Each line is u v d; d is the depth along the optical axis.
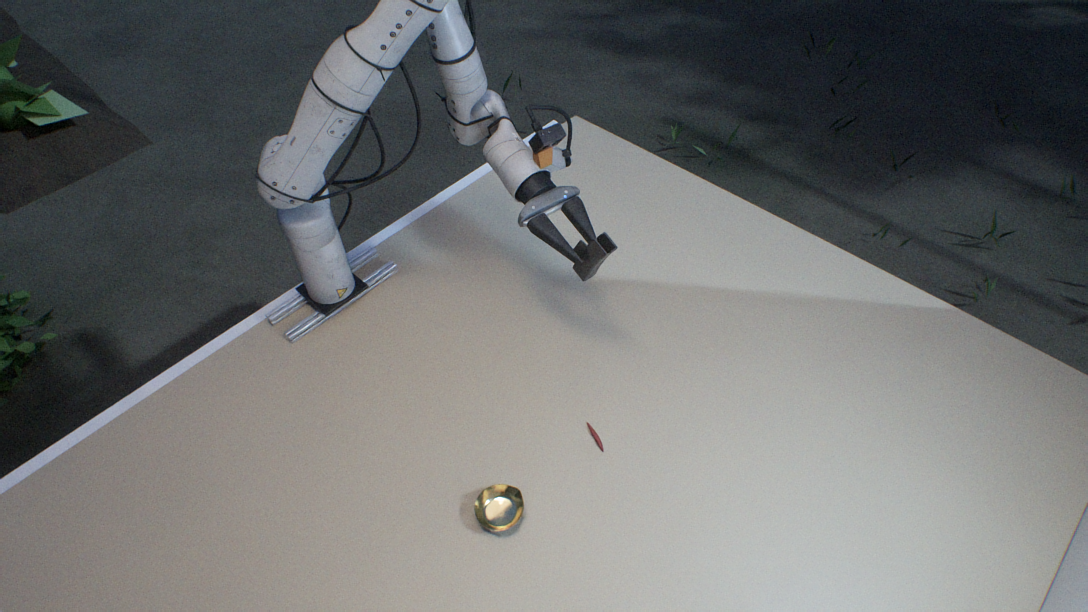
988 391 1.191
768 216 1.500
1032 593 0.967
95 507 1.091
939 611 0.956
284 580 1.009
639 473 1.109
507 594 0.989
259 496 1.098
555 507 1.074
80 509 1.089
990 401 1.178
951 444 1.126
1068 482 1.076
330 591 0.998
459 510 1.075
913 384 1.205
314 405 1.209
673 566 1.009
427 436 1.163
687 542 1.032
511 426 1.172
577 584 0.996
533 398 1.208
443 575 1.009
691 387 1.214
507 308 1.345
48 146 3.073
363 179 1.176
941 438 1.134
